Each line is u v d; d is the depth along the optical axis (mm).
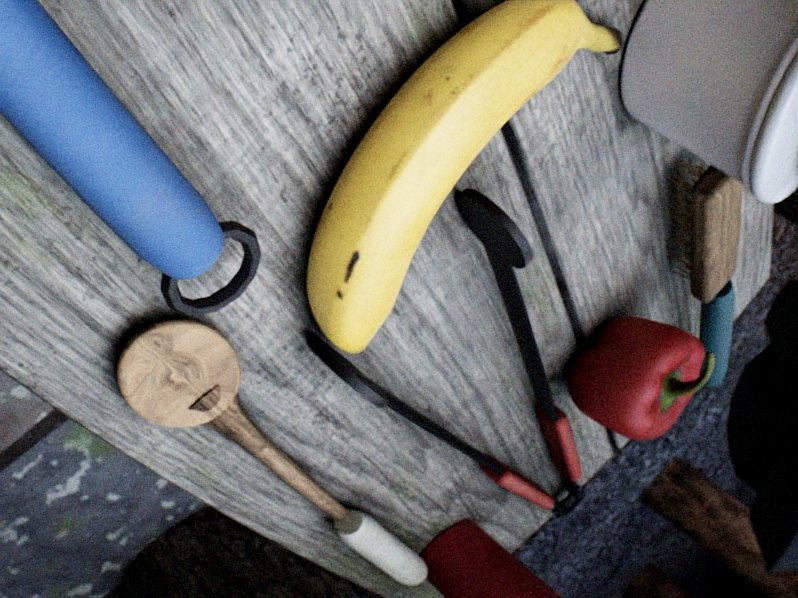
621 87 447
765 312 3098
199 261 289
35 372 307
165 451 364
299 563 1430
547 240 479
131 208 266
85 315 310
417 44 352
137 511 1413
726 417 3514
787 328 61
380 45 341
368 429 447
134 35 279
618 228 515
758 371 65
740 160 393
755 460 62
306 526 458
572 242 487
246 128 319
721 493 3097
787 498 54
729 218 515
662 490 3194
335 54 329
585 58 422
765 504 57
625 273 548
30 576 1334
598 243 507
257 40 307
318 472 439
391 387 441
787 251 2938
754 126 380
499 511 612
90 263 303
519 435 563
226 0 294
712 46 401
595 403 520
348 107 343
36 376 308
